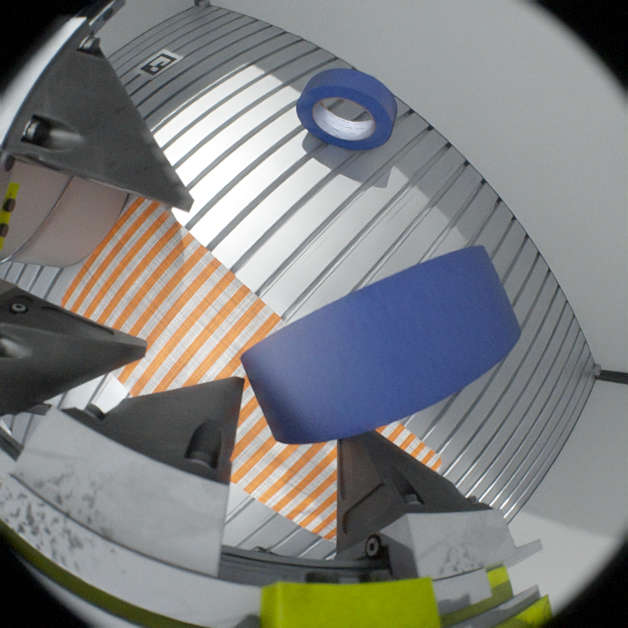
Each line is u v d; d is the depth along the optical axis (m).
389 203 0.382
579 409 0.433
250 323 0.340
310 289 0.364
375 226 0.366
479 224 0.391
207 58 0.341
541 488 0.401
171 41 0.323
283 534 0.340
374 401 0.074
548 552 0.261
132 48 0.311
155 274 0.323
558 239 0.353
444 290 0.075
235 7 0.325
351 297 0.076
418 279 0.075
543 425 0.411
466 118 0.322
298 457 0.344
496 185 0.386
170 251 0.326
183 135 0.330
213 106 0.337
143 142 0.059
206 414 0.075
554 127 0.215
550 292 0.415
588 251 0.308
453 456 0.378
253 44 0.345
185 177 0.331
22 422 0.277
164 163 0.066
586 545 0.195
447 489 0.077
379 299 0.075
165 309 0.325
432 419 0.373
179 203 0.074
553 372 0.414
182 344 0.327
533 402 0.407
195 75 0.331
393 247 0.381
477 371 0.072
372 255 0.364
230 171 0.340
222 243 0.338
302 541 0.343
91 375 0.070
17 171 0.109
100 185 0.242
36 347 0.054
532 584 0.225
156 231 0.324
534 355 0.405
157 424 0.059
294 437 0.090
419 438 0.380
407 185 0.387
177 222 0.328
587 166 0.213
